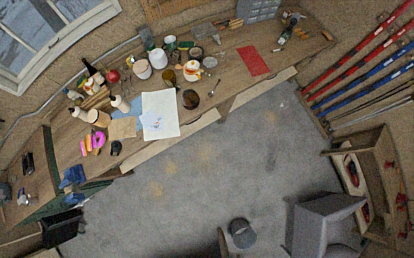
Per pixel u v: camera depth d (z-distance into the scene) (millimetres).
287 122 1688
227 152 1600
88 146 646
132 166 1303
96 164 693
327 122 1566
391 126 744
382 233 889
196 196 1477
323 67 1317
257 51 881
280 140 1631
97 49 660
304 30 975
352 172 1249
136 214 1408
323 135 1613
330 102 1459
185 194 1482
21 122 560
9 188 562
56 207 891
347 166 1283
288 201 1324
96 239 1279
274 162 1565
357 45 798
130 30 695
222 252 907
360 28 677
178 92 799
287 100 1766
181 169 1553
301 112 1724
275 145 1616
